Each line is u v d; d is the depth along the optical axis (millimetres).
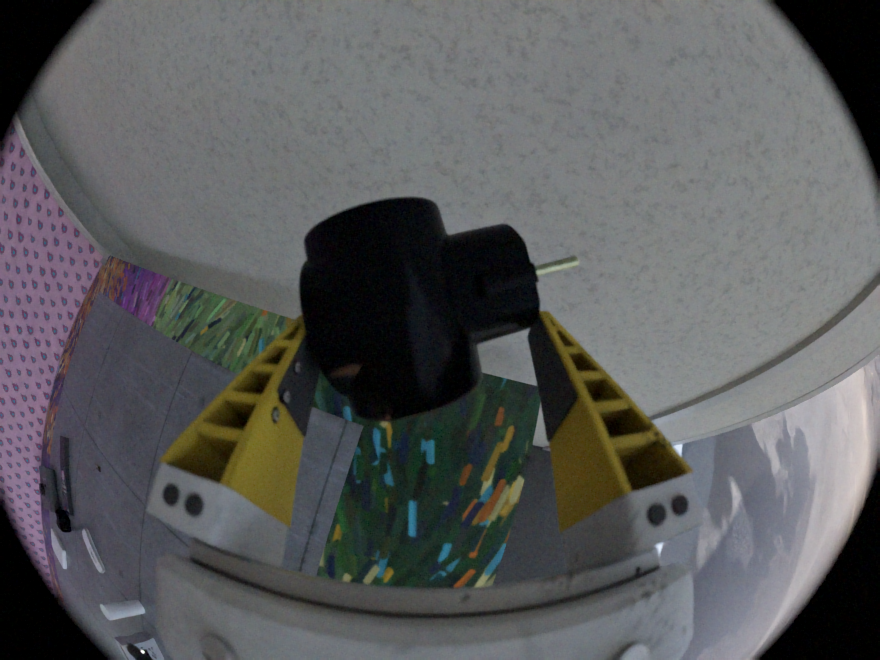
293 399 70
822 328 130
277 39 131
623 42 89
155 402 389
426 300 79
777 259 135
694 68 76
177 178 308
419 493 360
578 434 62
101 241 596
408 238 78
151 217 447
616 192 181
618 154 155
